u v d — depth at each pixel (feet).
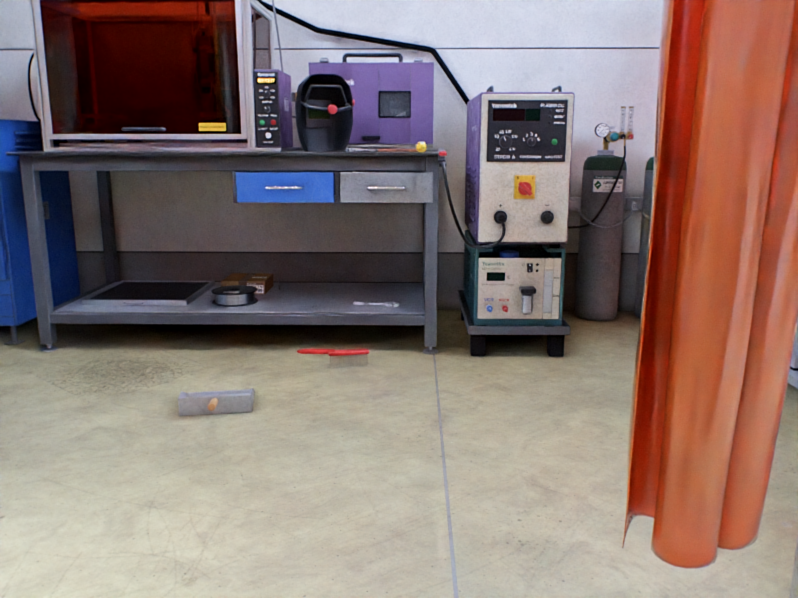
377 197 9.341
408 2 11.328
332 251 12.204
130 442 6.946
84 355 9.751
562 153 9.003
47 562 4.973
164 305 10.283
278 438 7.041
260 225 12.134
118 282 11.550
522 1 11.290
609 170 11.062
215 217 12.121
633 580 4.772
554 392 8.327
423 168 9.308
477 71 11.529
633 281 12.207
